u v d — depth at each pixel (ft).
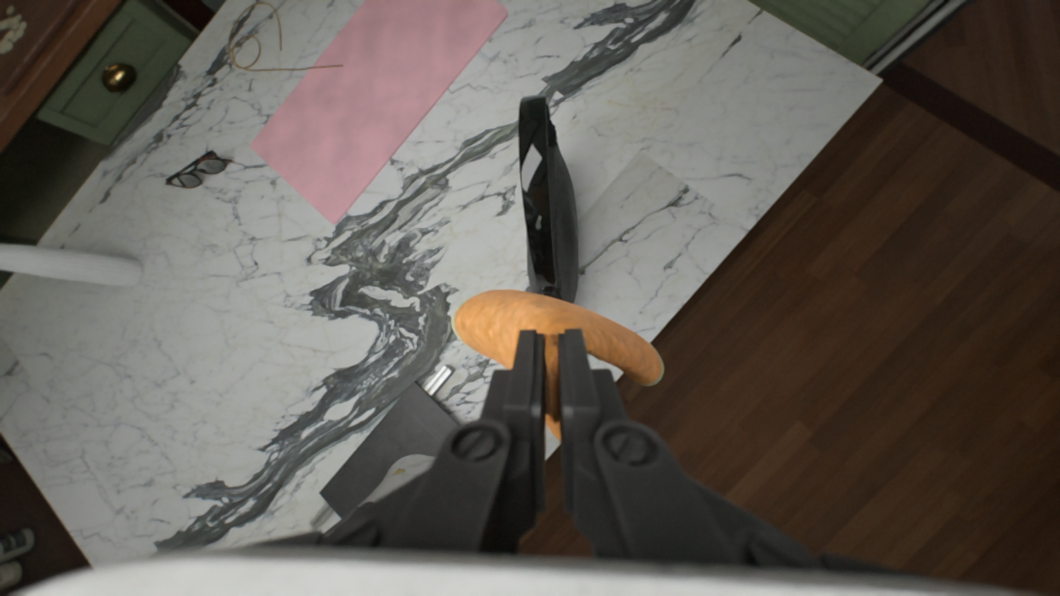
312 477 2.181
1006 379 4.045
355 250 2.263
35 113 2.973
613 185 2.035
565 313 0.404
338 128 2.345
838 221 4.455
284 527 2.184
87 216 2.640
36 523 3.549
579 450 0.201
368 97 2.328
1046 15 4.280
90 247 2.611
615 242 2.007
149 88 3.401
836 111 1.880
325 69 2.399
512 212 2.118
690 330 4.626
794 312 4.448
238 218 2.425
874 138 4.468
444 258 2.163
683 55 2.033
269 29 2.516
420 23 2.312
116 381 2.474
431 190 2.214
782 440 4.353
